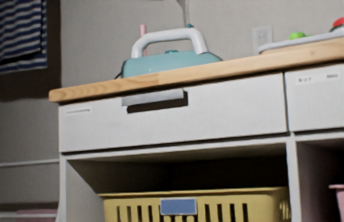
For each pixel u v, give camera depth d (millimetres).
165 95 1094
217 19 1726
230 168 1645
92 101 1227
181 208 1154
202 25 1752
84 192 1325
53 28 2096
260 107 1014
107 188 1418
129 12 1912
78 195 1302
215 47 1718
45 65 1745
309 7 1572
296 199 976
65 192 1259
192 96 1093
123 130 1173
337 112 939
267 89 1011
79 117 1241
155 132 1129
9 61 1827
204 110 1075
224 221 1111
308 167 1065
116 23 1937
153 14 1857
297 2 1593
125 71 1281
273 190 1079
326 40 985
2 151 2168
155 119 1133
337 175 1354
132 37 1893
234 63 1027
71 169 1288
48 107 2064
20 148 2118
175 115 1109
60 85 2045
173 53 1260
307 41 999
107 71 1935
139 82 1137
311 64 977
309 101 967
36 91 2107
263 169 1590
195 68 1070
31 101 2115
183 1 1780
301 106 974
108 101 1203
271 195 1076
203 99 1079
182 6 1768
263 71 1021
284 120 987
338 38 974
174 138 1104
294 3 1597
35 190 2052
